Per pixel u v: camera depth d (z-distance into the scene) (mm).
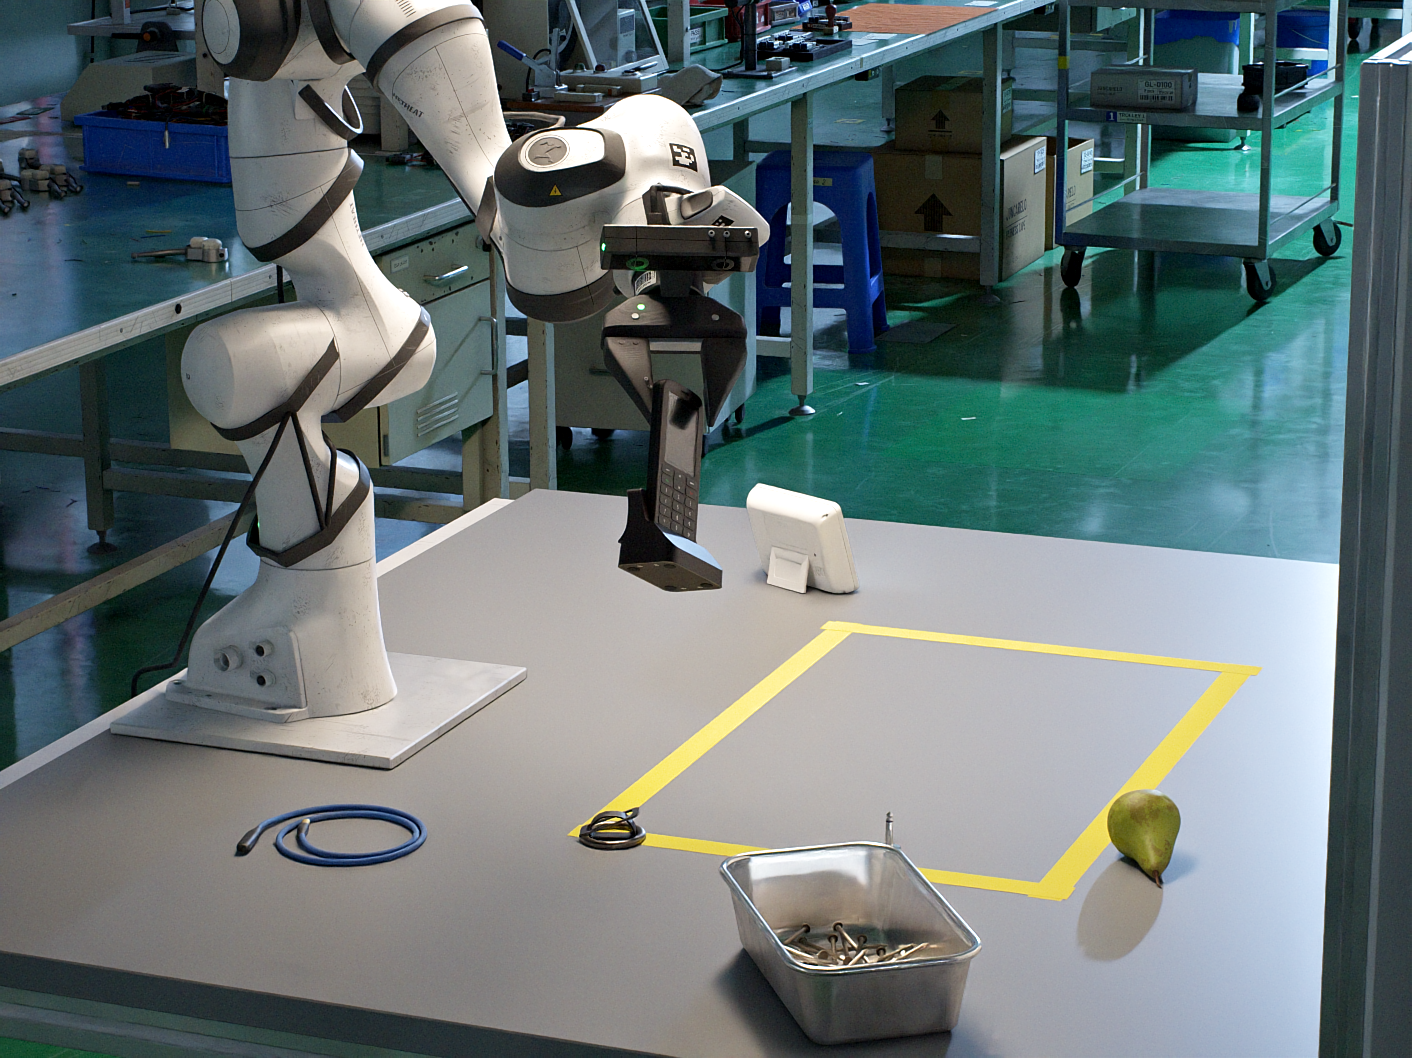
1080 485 7254
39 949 2733
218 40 3061
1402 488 2231
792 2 8507
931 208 9446
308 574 3242
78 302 5147
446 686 3351
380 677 3297
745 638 3540
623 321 2744
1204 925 2766
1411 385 2228
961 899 2825
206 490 6658
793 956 2673
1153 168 11287
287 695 3265
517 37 7122
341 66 3111
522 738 3233
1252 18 11543
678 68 7684
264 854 2938
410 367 3252
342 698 3266
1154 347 8587
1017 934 2750
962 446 7594
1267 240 9025
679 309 2759
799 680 3401
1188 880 2863
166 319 5139
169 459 6924
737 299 7621
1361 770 2270
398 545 6829
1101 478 7310
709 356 2739
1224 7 8916
